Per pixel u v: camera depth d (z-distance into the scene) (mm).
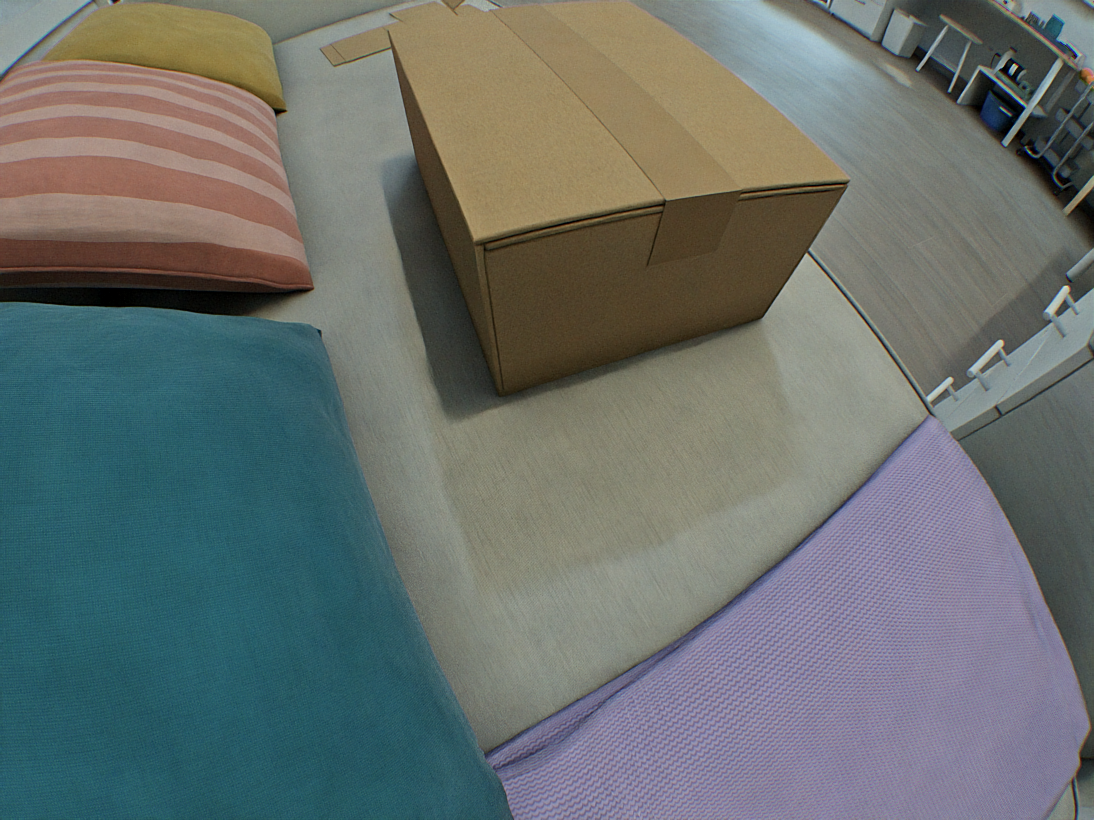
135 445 156
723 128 236
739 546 300
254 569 172
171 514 155
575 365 335
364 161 461
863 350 372
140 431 161
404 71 266
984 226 1140
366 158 463
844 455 324
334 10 709
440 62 269
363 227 415
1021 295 1013
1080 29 729
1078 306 383
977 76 1449
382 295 379
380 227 415
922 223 1096
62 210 198
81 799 70
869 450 326
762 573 292
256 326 281
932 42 1800
